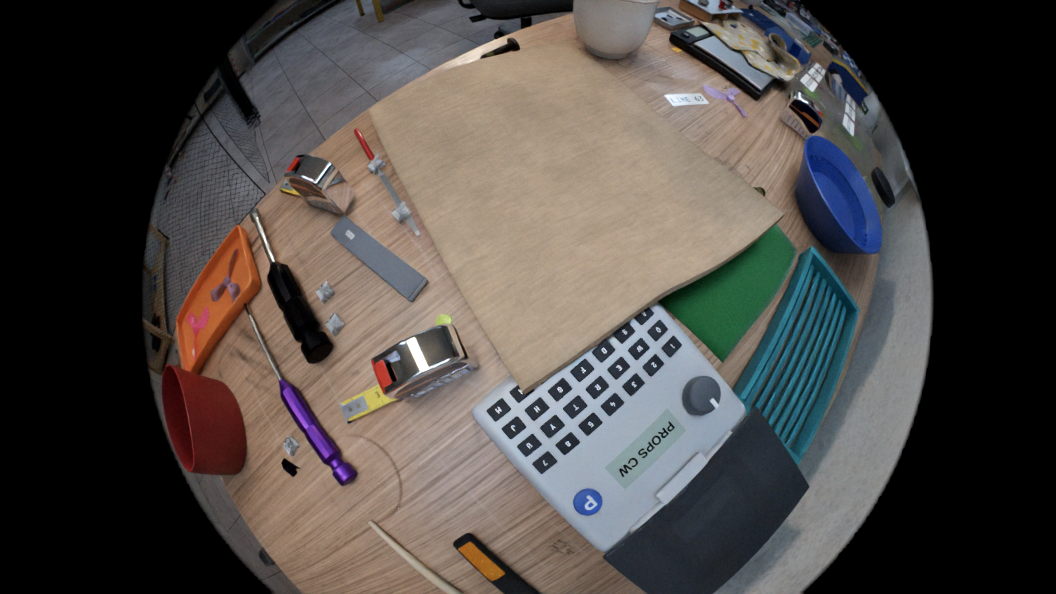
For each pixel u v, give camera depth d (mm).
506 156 243
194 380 142
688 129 264
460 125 247
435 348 158
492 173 238
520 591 151
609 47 266
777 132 273
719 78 295
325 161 194
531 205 228
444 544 170
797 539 126
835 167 227
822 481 154
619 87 271
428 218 228
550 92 260
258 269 222
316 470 180
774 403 196
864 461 118
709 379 154
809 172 199
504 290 194
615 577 163
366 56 1482
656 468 150
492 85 256
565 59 281
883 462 90
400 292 211
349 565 158
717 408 158
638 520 140
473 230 222
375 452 187
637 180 234
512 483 184
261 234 218
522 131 248
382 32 1578
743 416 157
